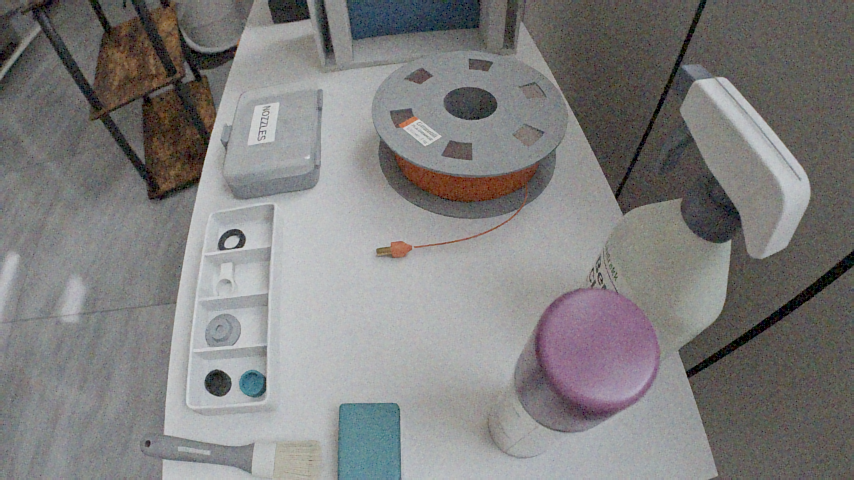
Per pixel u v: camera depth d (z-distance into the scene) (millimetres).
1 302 1059
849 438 290
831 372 320
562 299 178
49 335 1007
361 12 557
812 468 334
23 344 987
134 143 1422
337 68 565
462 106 465
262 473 293
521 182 438
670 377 342
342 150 485
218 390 326
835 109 286
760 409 425
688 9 456
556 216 433
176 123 1403
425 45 583
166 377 961
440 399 339
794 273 367
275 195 451
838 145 291
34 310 1049
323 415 331
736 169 172
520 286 392
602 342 167
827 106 294
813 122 315
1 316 1032
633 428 321
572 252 410
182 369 348
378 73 563
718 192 188
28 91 1731
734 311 471
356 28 579
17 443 829
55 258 1151
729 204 187
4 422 855
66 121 1539
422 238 420
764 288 415
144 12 822
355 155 480
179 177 1259
